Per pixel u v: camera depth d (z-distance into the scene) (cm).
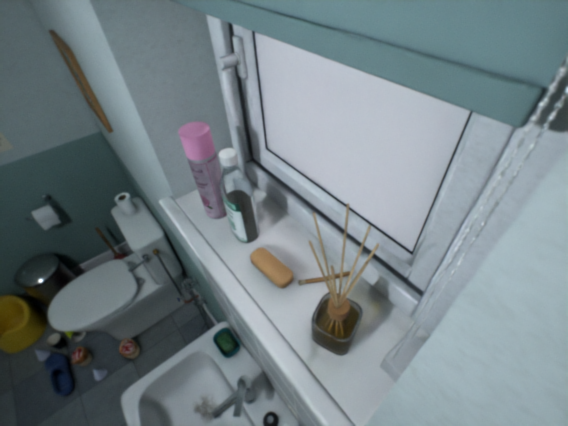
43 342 196.4
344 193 54.9
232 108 60.6
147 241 152.1
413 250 47.3
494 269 12.1
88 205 207.3
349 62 24.2
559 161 8.7
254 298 54.7
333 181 55.8
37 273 188.5
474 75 17.6
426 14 18.5
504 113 17.3
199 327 199.8
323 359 46.9
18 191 176.7
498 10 15.7
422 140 37.0
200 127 55.7
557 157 23.9
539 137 16.7
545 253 10.2
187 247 107.6
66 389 171.2
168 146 65.4
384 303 53.1
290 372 45.8
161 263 158.1
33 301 217.6
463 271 36.9
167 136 64.0
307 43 26.8
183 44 56.3
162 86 57.9
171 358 106.2
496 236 31.2
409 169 40.7
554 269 10.3
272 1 28.3
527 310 11.8
